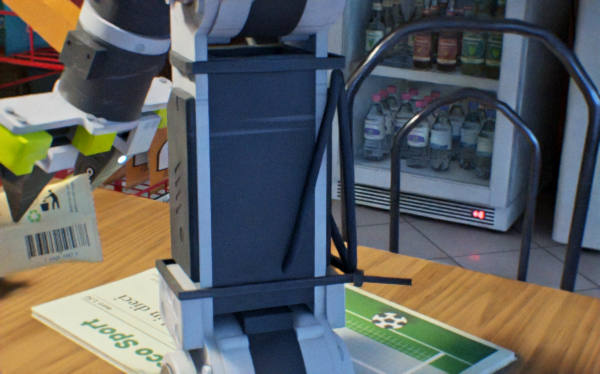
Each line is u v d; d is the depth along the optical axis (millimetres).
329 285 440
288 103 414
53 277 886
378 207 3307
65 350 759
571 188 2876
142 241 972
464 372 730
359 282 434
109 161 682
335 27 3068
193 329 421
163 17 598
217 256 419
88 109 617
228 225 417
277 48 436
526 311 848
